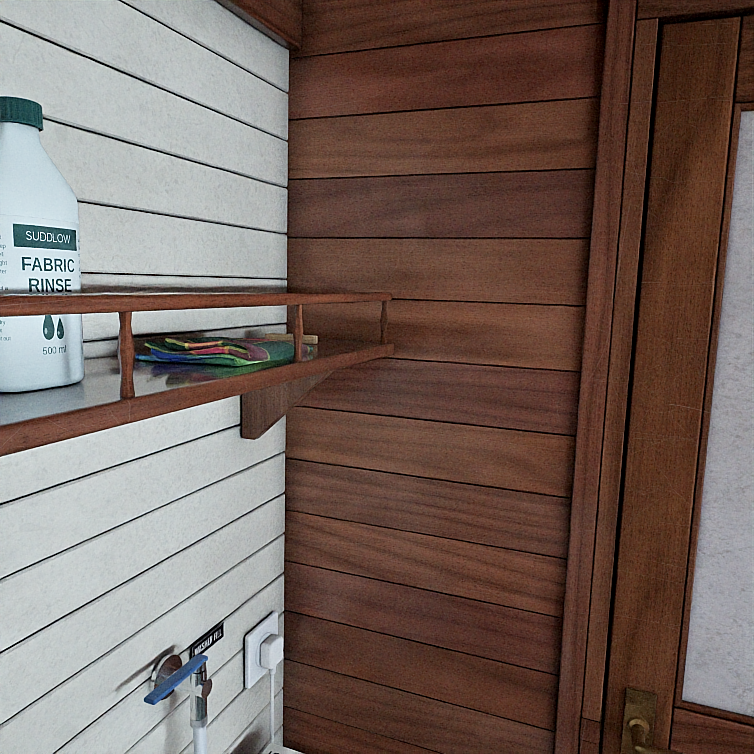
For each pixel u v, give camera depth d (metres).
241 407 0.936
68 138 0.624
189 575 0.853
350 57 0.945
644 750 0.849
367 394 0.999
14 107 0.453
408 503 0.995
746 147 0.787
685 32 0.787
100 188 0.665
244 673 1.002
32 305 0.375
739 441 0.827
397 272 0.958
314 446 1.045
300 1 0.953
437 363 0.952
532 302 0.891
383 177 0.948
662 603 0.876
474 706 0.995
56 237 0.475
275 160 0.970
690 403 0.834
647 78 0.797
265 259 0.965
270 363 0.665
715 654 0.868
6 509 0.592
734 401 0.824
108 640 0.725
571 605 0.910
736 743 0.862
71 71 0.621
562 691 0.929
